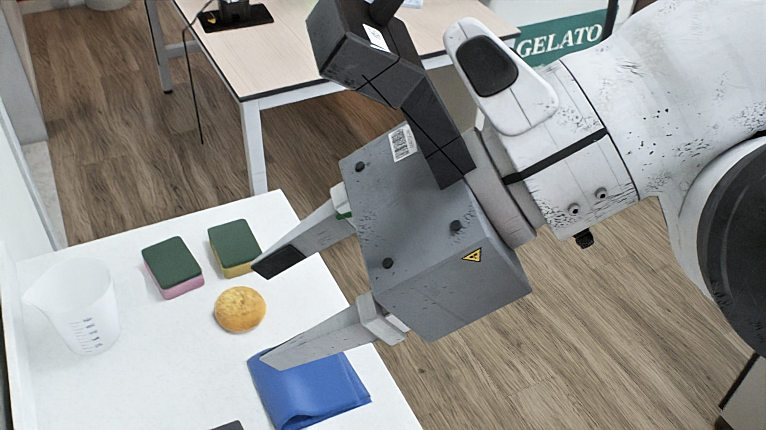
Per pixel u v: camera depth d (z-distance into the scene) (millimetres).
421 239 340
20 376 825
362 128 2922
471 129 364
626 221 2520
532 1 2227
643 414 1900
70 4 3746
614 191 330
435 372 1985
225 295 959
